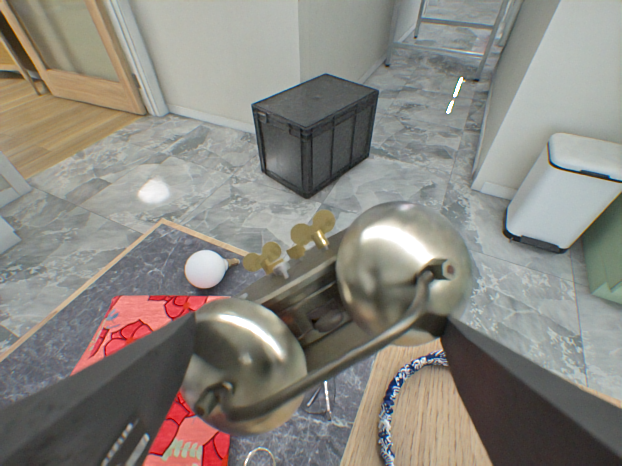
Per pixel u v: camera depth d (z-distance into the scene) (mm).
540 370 66
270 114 1493
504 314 1212
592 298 1261
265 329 95
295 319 109
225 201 1688
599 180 1155
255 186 1779
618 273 1155
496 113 1796
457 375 86
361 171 1880
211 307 101
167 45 2029
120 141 2132
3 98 2628
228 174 1861
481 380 75
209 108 2238
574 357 1094
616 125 1287
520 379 63
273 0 1555
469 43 3694
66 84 2476
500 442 70
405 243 91
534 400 60
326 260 110
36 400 56
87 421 58
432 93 2683
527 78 1314
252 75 1897
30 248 1454
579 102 1291
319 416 318
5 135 2192
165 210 1638
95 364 68
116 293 421
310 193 1694
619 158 1151
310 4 1622
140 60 2094
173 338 83
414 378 345
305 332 107
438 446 301
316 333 109
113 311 384
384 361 358
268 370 91
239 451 298
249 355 91
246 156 1998
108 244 1471
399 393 334
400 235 92
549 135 1417
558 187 1234
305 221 1577
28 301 1256
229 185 1786
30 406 55
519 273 1348
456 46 3613
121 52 2094
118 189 1763
